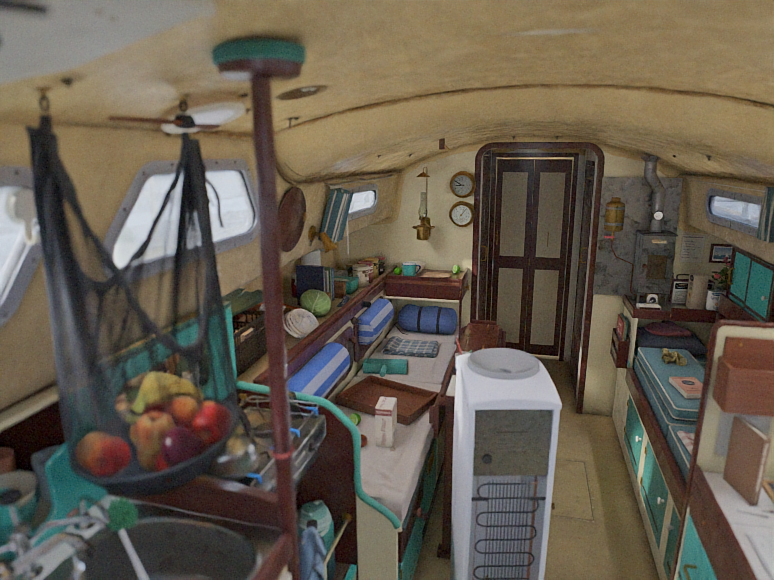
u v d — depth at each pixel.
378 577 1.785
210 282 1.057
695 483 1.402
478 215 3.300
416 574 2.124
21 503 1.021
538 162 4.017
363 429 2.187
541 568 1.655
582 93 1.698
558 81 1.618
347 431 1.672
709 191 2.627
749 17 0.744
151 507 1.169
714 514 1.248
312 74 1.146
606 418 3.369
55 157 0.801
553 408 1.516
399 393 2.485
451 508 2.162
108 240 1.169
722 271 2.872
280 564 0.999
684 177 2.941
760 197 2.096
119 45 0.655
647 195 3.018
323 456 1.718
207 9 0.613
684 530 1.460
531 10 0.790
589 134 2.534
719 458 1.400
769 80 1.176
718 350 1.337
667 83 1.467
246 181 1.713
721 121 1.601
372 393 2.487
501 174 4.107
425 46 1.026
